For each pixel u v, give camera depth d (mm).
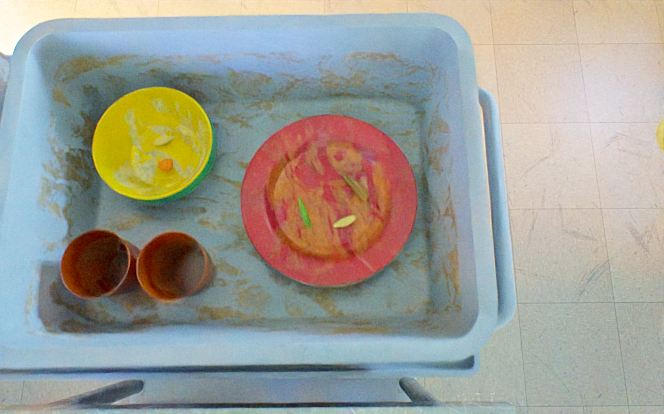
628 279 1511
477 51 1700
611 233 1546
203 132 623
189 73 629
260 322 604
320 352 471
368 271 595
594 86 1666
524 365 1453
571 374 1447
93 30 555
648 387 1437
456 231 541
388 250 601
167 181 635
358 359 469
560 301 1497
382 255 600
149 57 598
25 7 1751
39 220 552
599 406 1425
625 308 1491
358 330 537
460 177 532
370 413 606
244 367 609
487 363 1455
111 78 636
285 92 672
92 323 604
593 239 1542
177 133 653
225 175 666
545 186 1583
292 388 1207
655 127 1630
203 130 621
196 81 645
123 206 656
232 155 673
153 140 651
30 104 548
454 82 554
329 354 470
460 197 531
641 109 1645
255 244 603
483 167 514
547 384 1440
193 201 658
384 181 632
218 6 1748
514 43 1707
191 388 1208
